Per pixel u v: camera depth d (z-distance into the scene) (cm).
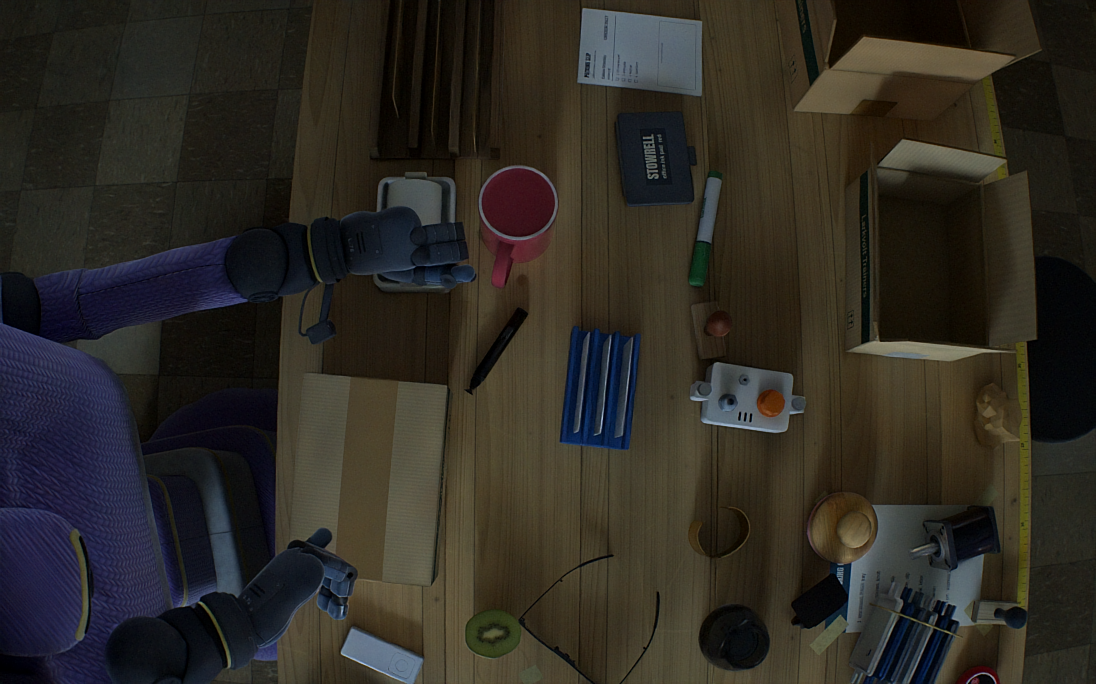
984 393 92.4
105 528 67.4
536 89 98.1
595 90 98.4
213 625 60.5
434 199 89.3
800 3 92.3
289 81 191.6
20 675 53.8
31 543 50.7
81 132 188.0
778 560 91.3
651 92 98.7
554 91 98.2
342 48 98.1
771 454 93.0
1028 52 80.2
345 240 80.8
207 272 78.7
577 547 90.7
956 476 93.5
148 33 192.5
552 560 90.4
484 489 91.2
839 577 91.2
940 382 95.0
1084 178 197.6
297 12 194.4
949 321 95.8
